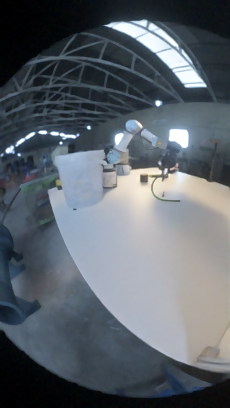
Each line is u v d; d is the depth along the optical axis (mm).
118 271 198
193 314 123
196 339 82
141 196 521
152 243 273
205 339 78
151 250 253
